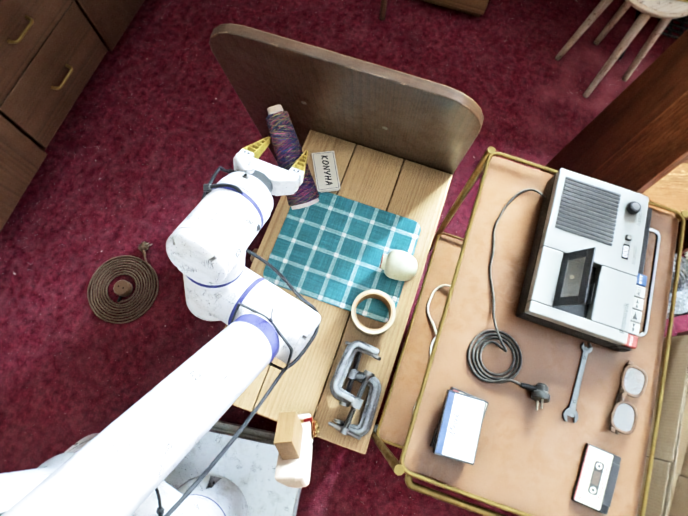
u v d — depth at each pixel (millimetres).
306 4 1917
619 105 1171
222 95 1772
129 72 1799
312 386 925
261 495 1023
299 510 1344
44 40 1349
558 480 743
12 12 1216
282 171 759
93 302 1517
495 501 732
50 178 1654
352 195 1054
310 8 1911
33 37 1308
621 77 1837
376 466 1385
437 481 728
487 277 846
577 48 1876
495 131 1746
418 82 748
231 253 633
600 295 769
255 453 1049
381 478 1375
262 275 993
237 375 580
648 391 788
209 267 621
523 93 1802
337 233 1023
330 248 1012
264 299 705
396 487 1368
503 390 786
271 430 1410
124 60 1816
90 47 1538
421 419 769
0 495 507
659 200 1247
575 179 833
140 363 1463
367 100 852
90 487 394
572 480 743
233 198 659
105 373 1451
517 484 741
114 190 1644
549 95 1801
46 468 659
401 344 1497
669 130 979
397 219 1035
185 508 815
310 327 699
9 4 1199
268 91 968
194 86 1783
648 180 1048
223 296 705
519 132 1747
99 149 1693
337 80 815
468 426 737
